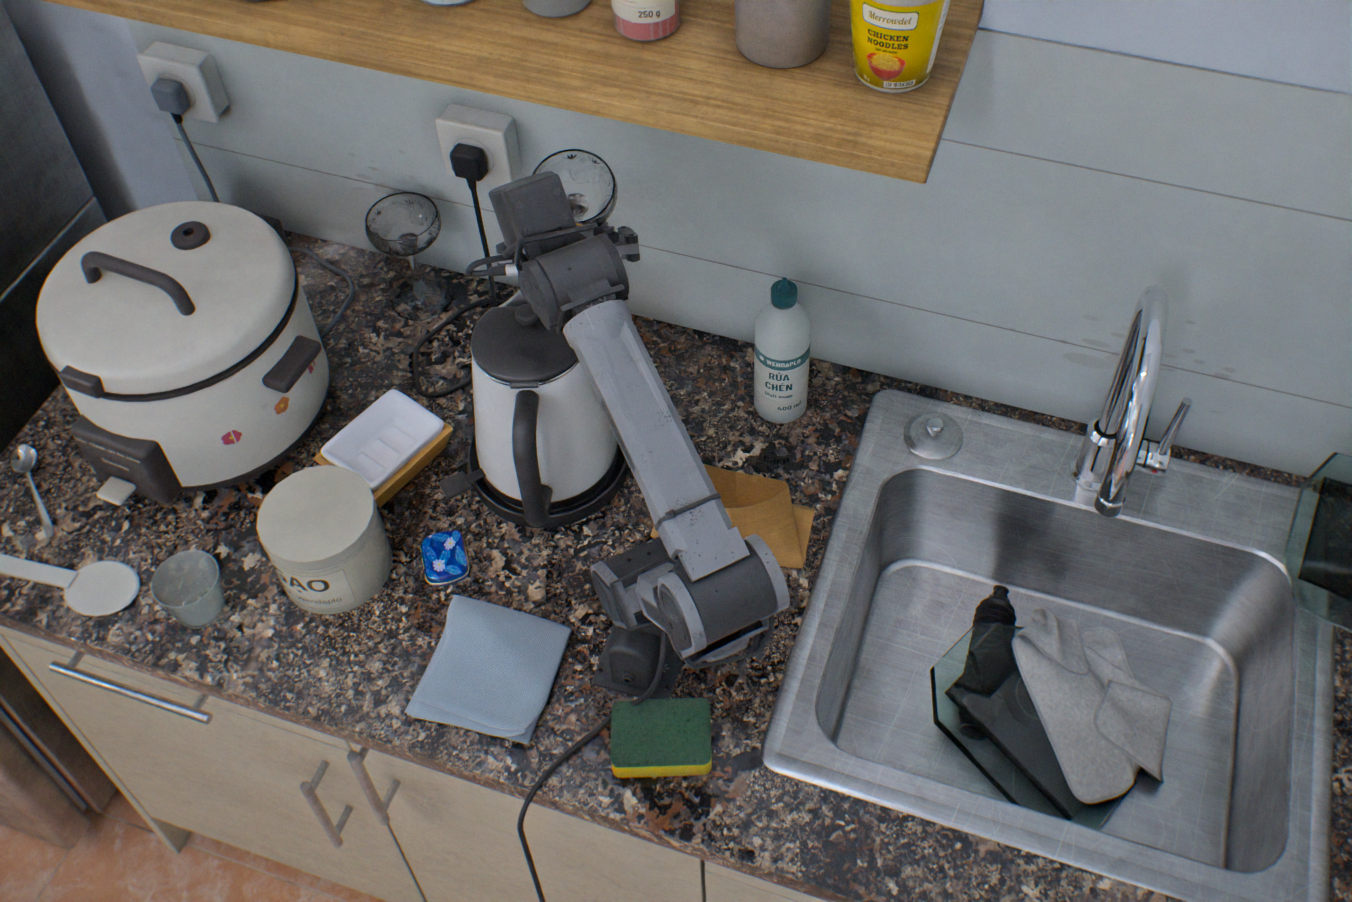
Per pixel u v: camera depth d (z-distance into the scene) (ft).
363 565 4.539
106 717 5.581
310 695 4.429
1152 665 5.065
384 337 5.486
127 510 4.931
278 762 5.265
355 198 5.589
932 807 4.138
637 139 4.823
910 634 5.165
